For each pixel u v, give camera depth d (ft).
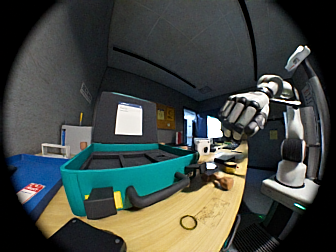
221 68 4.549
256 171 4.201
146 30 2.493
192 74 5.803
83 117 2.665
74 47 0.884
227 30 1.934
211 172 0.750
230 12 1.119
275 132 3.709
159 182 0.517
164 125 7.263
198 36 2.671
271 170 3.398
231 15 1.219
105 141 1.051
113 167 0.676
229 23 1.583
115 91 4.966
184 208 0.397
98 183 0.285
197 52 3.688
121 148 1.166
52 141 0.873
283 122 3.148
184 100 9.366
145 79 6.473
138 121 1.497
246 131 0.351
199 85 7.259
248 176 3.953
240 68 3.972
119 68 5.005
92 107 3.748
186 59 4.359
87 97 2.740
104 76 4.450
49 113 0.770
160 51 3.844
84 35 0.963
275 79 0.401
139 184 0.425
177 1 1.207
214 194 0.498
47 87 0.598
